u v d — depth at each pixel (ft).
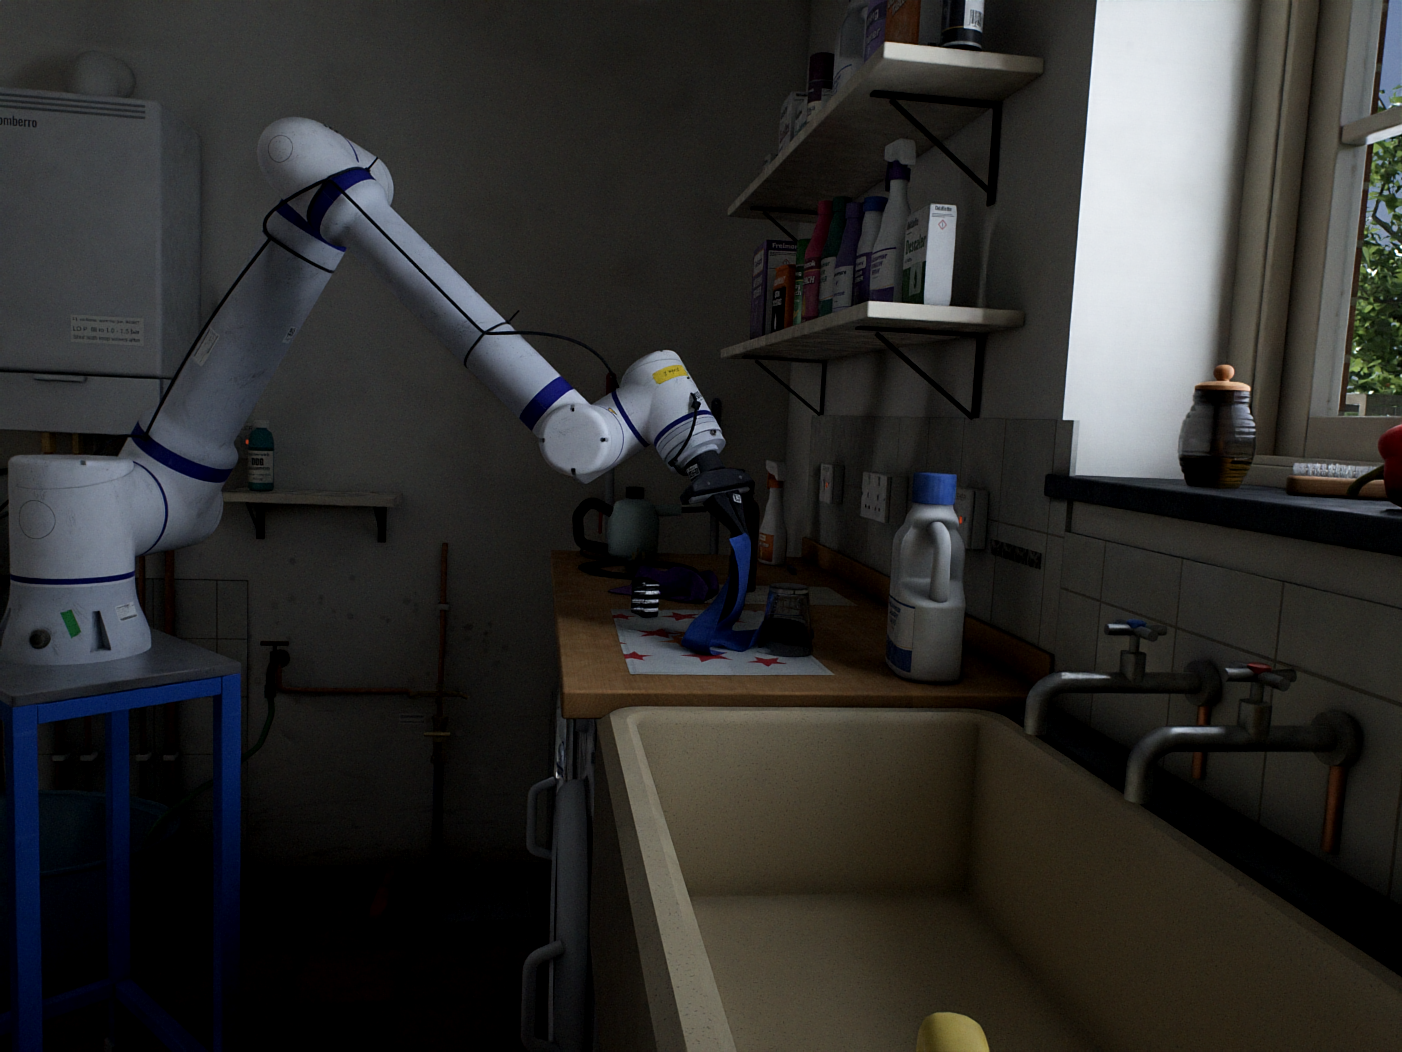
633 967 2.473
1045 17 4.808
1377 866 2.749
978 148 5.510
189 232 8.338
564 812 5.134
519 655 9.412
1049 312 4.683
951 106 5.336
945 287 4.893
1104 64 4.392
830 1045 3.244
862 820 4.263
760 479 9.559
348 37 8.659
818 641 5.361
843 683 4.518
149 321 7.760
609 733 3.855
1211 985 2.797
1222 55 4.462
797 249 7.254
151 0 8.418
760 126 9.221
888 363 6.828
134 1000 5.953
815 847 4.246
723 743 4.143
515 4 8.819
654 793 3.318
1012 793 3.978
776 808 4.204
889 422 6.681
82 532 4.939
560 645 4.996
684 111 9.113
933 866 4.330
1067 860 3.560
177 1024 5.746
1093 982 3.374
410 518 9.146
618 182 9.096
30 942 4.529
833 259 6.448
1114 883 3.272
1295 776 3.052
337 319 8.883
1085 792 3.497
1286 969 2.525
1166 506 3.656
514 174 8.964
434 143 8.844
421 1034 6.912
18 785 4.432
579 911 4.748
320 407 8.939
